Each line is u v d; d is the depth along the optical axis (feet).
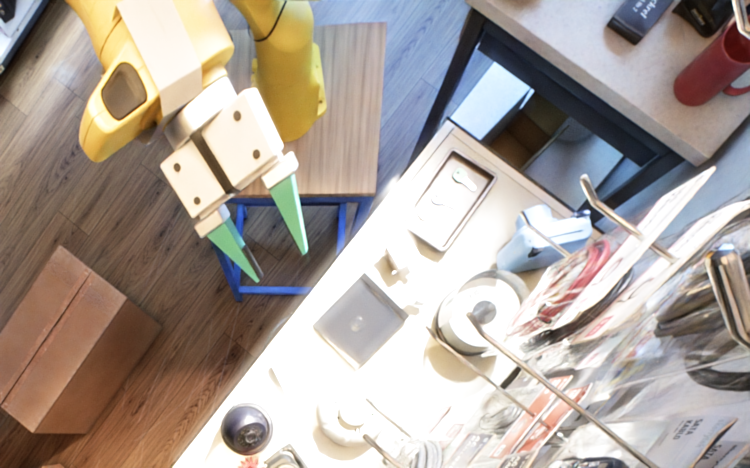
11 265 6.495
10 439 6.602
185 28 0.905
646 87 2.770
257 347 6.080
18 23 5.989
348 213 5.859
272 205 5.612
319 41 3.204
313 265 5.942
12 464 6.613
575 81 2.977
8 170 6.445
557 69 2.992
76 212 6.338
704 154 2.745
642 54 2.766
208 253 6.117
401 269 2.687
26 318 5.026
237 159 1.078
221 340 6.140
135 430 6.348
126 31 0.903
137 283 6.262
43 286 4.991
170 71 0.916
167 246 6.187
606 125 3.174
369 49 3.162
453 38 5.614
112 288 4.885
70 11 6.237
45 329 4.988
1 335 5.079
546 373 2.350
